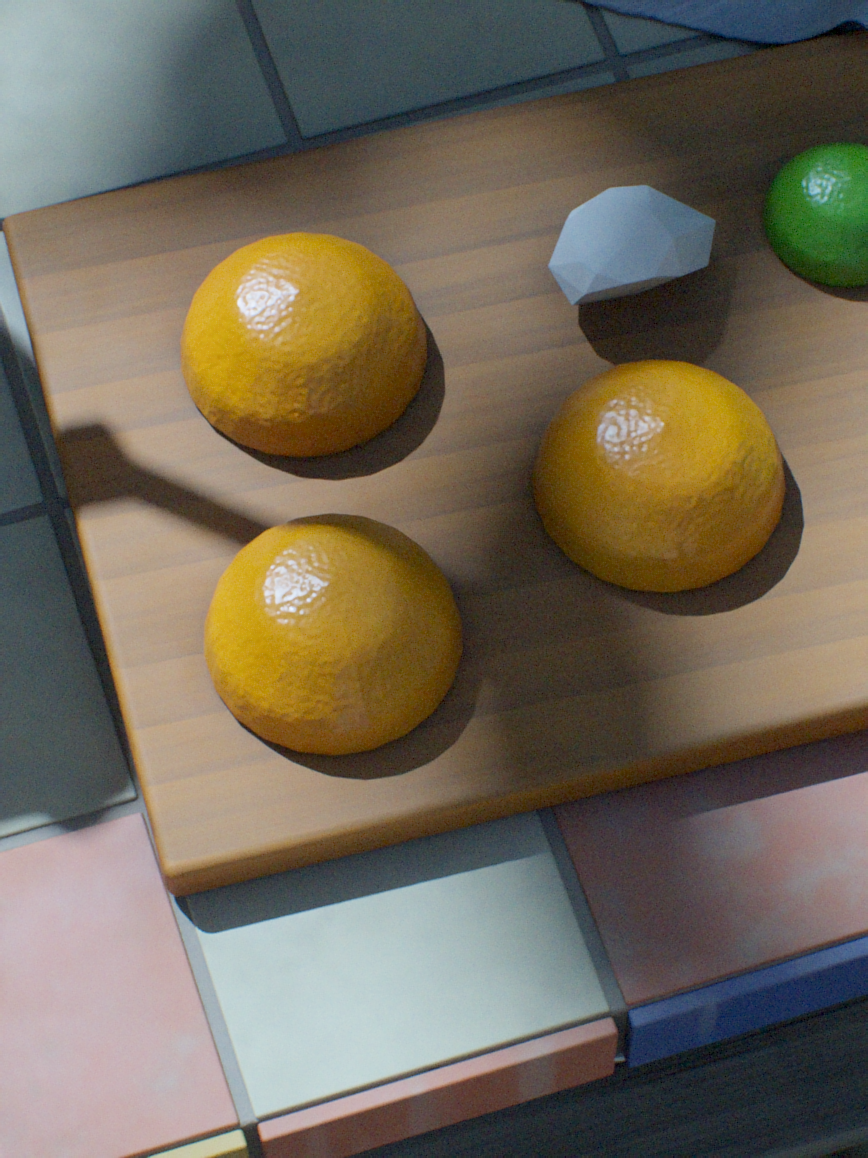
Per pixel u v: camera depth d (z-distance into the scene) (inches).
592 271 38.73
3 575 38.81
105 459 38.72
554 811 37.41
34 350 39.53
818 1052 53.23
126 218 40.31
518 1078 36.46
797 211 39.54
